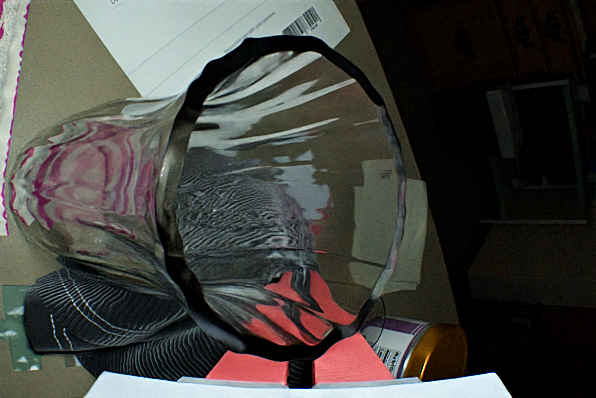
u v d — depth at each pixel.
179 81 0.295
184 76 0.298
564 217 1.882
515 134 1.652
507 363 2.012
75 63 0.248
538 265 1.705
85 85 0.252
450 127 1.826
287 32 0.362
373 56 0.439
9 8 0.206
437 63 1.716
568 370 1.704
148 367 0.212
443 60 1.689
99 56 0.258
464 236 2.059
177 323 0.228
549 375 1.817
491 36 1.482
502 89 1.575
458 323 0.554
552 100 1.940
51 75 0.237
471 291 1.970
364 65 0.428
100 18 0.257
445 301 0.525
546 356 1.784
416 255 0.453
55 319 0.188
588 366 1.594
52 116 0.238
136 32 0.274
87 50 0.253
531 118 2.082
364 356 0.106
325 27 0.392
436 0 1.618
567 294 1.554
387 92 0.451
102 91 0.260
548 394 1.875
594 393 1.613
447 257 1.934
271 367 0.102
